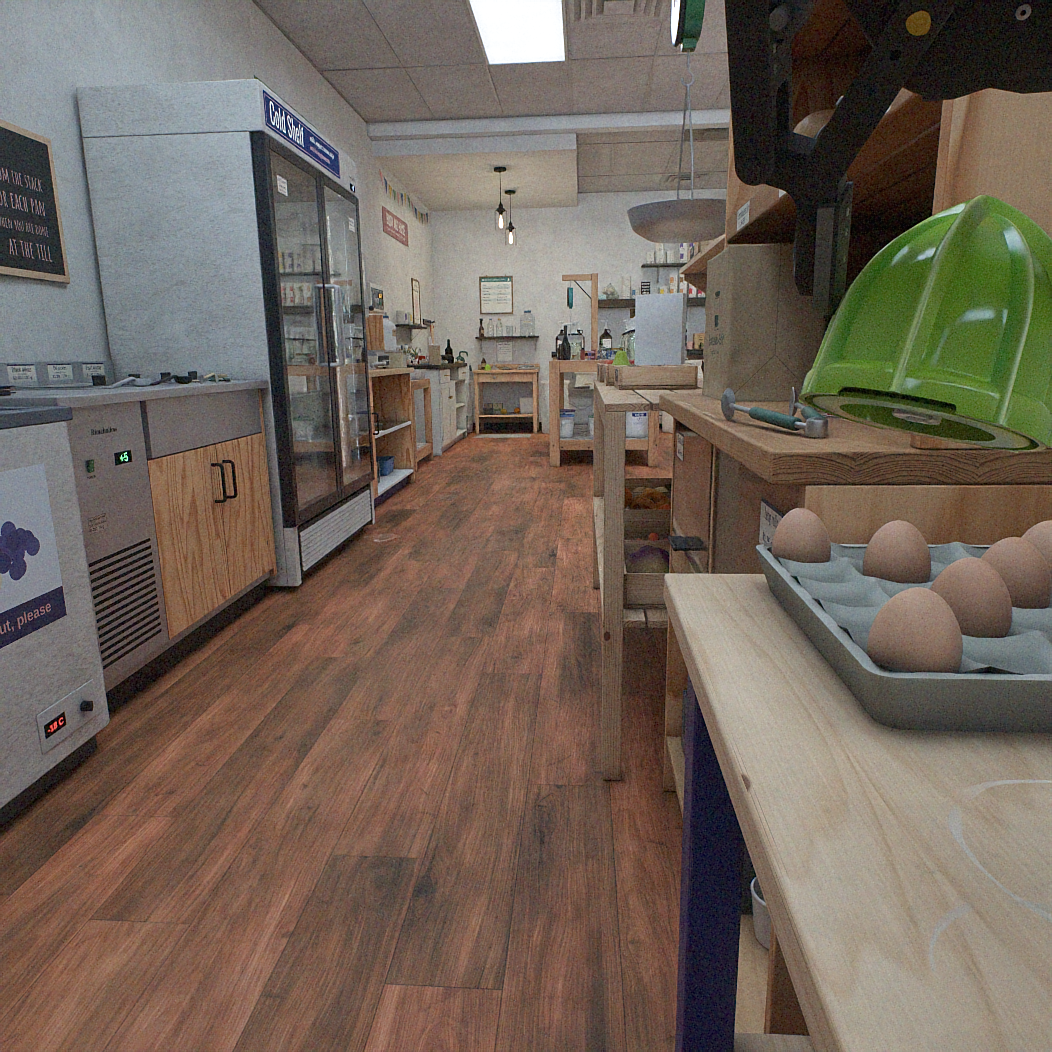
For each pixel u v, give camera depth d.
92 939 1.320
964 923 0.245
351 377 3.963
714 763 0.607
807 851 0.282
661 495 2.599
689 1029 0.664
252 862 1.516
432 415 7.594
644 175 8.669
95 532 2.011
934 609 0.362
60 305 2.823
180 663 2.517
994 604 0.405
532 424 10.207
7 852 1.559
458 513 4.849
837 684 0.422
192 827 1.632
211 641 2.710
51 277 2.747
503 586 3.302
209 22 3.948
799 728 0.373
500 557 3.777
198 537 2.551
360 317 4.123
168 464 2.365
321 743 1.980
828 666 0.446
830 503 0.645
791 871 0.271
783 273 1.231
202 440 2.579
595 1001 1.178
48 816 1.680
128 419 2.158
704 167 8.331
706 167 8.332
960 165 0.582
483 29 4.879
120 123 2.890
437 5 4.566
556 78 5.809
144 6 3.361
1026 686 0.351
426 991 1.201
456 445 8.544
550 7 4.584
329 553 3.664
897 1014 0.212
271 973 1.241
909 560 0.500
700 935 0.643
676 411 1.278
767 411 0.802
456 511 4.912
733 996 0.653
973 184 0.584
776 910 0.270
